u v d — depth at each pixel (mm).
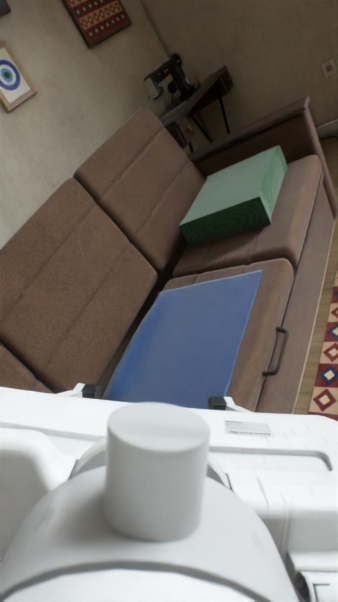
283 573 60
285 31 2006
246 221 1230
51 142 1741
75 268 1218
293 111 1310
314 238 1290
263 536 65
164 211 1523
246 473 108
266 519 92
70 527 56
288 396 1023
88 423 136
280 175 1322
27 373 1050
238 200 1226
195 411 157
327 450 126
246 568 50
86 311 1211
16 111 1602
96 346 1200
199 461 52
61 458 103
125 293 1315
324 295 1357
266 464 120
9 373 1014
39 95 1698
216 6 2110
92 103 1950
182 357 1010
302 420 153
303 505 94
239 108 2518
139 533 50
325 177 1436
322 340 1220
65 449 119
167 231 1507
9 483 93
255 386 817
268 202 1206
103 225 1324
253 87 2354
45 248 1168
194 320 1097
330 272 1419
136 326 1682
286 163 1480
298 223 1116
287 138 1401
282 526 93
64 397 159
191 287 1242
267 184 1219
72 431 128
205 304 1118
